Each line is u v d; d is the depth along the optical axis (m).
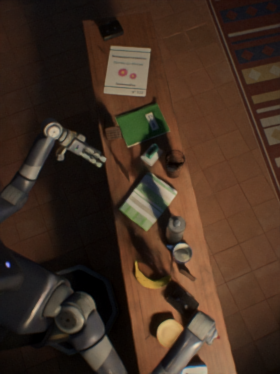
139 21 2.070
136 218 1.705
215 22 3.273
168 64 3.146
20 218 2.745
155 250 1.675
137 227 1.709
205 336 1.124
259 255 2.643
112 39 2.034
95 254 2.657
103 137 1.851
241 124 2.965
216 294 1.613
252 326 2.497
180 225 1.452
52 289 1.116
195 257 1.663
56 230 2.714
